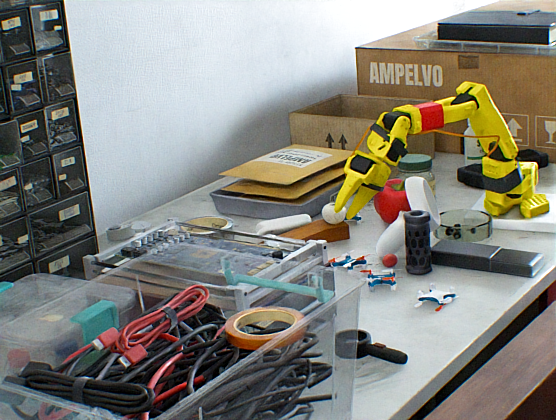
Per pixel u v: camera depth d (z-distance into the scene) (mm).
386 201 1807
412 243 1595
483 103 1664
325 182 2001
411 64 2313
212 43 2163
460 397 1131
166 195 2102
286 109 2411
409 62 2315
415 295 1533
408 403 1237
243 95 2271
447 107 1634
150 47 2011
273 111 2370
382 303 1515
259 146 2342
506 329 2066
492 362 1202
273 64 2349
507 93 2198
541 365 1185
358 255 1709
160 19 2025
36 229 1668
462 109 1638
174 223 1574
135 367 1130
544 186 2044
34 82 1560
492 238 1734
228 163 2256
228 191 2014
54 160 1843
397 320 1455
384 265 1636
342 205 1580
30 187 1565
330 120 2184
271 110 2363
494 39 2231
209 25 2149
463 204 1915
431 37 2430
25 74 1524
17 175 1546
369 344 1348
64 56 1601
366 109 2353
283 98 2396
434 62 2278
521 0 2915
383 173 1598
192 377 1052
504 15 2323
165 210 2026
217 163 2225
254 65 2291
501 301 1487
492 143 1738
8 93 1516
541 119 2171
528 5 2800
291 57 2403
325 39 2511
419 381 1279
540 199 1792
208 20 2144
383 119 1619
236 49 2232
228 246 1461
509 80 2186
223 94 2214
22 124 1531
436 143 2337
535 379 1155
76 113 1624
